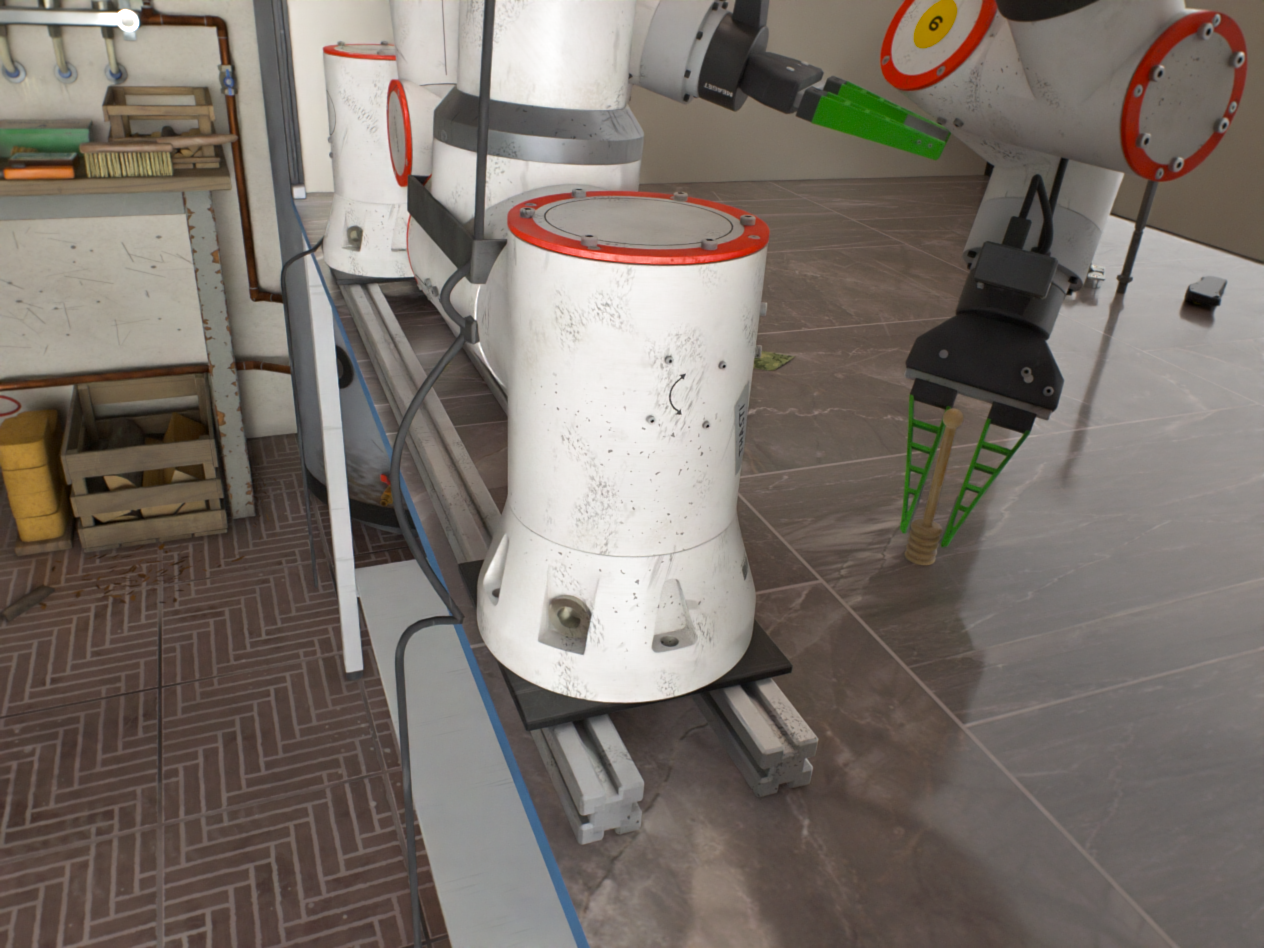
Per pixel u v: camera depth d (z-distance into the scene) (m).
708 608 0.483
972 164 1.921
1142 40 0.474
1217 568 0.690
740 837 0.457
